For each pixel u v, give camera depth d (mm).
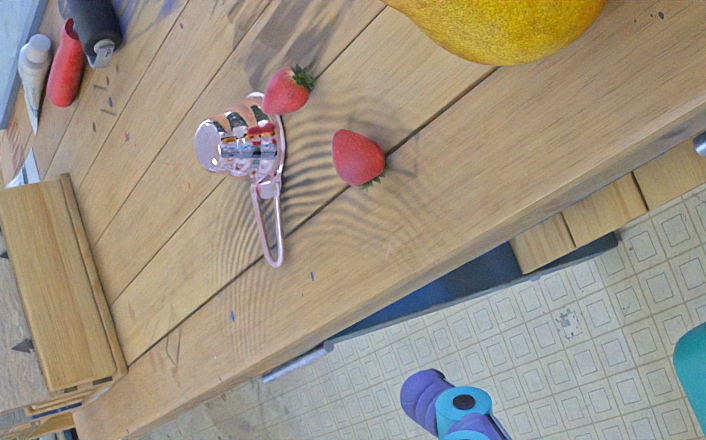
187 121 573
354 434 2203
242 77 504
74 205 797
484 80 350
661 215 1341
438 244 392
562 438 1609
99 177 735
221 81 525
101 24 621
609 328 1471
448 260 406
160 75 596
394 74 393
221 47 518
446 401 236
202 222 583
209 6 521
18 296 763
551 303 1572
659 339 1387
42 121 851
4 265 766
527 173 340
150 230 661
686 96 274
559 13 257
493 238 390
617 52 293
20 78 799
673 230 1327
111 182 713
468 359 1789
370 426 2135
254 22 484
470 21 259
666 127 286
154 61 600
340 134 396
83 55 698
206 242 584
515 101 337
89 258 787
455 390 240
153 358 711
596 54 301
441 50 365
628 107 295
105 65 645
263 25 475
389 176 411
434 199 388
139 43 616
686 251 1314
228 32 508
